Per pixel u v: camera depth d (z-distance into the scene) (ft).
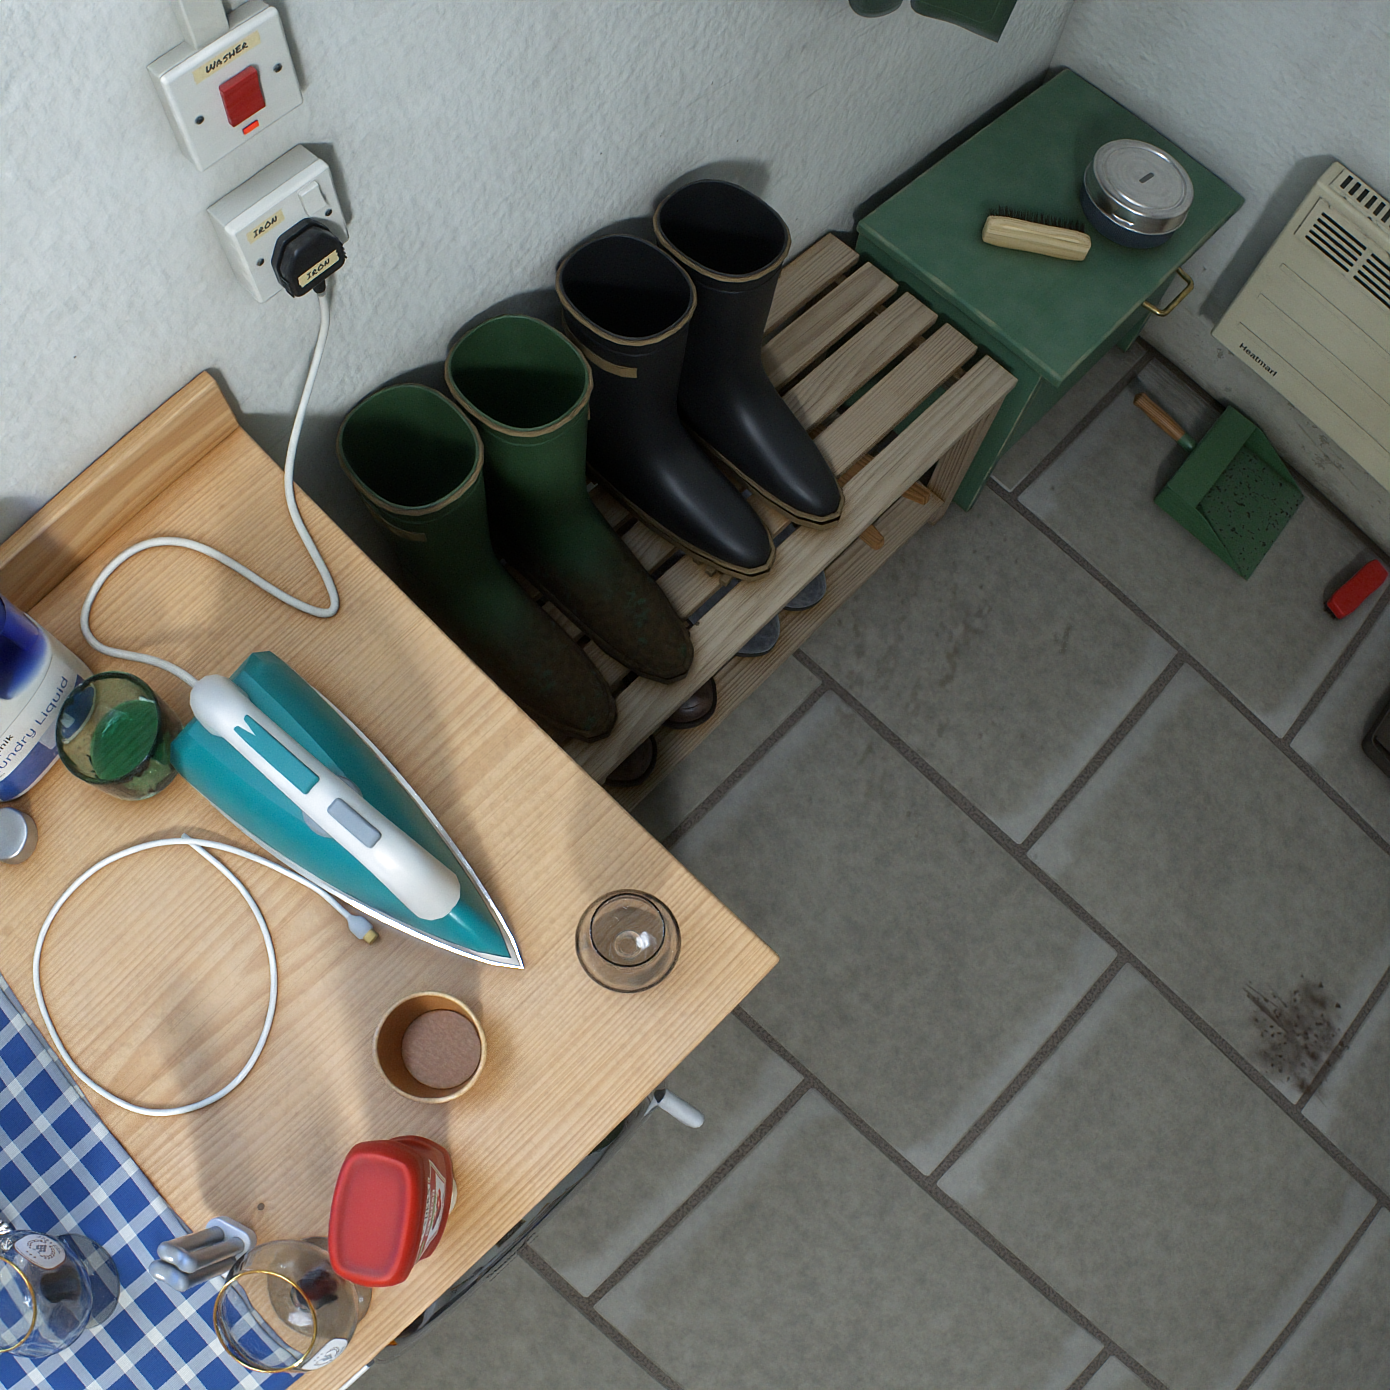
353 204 2.848
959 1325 5.099
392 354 3.497
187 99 2.077
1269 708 6.178
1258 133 5.159
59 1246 2.129
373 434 3.669
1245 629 6.319
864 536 5.736
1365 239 4.762
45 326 2.322
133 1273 2.365
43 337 2.340
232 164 2.419
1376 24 4.228
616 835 2.778
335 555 2.959
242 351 2.938
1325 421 5.772
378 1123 2.534
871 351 5.100
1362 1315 5.145
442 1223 2.321
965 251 5.183
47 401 2.489
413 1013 2.558
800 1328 5.067
